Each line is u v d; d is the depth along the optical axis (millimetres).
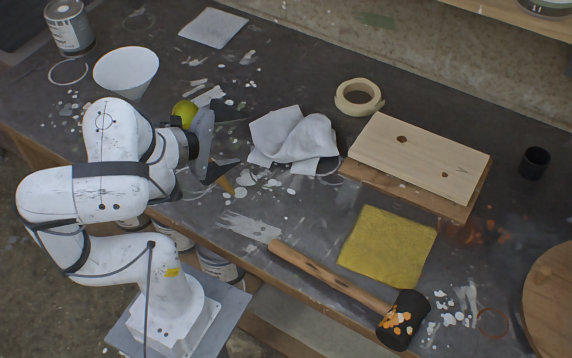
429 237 1136
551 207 1179
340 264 1106
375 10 1386
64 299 2033
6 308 2014
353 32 1476
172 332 989
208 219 1183
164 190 893
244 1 1621
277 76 1462
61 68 1509
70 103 1420
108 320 1978
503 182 1225
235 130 1344
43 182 691
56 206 688
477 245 1126
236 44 1551
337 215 1181
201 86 1446
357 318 1034
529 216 1166
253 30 1589
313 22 1530
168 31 1598
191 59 1516
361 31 1459
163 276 881
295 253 1093
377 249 1121
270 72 1473
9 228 2238
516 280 1073
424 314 990
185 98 1419
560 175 1233
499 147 1289
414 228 1151
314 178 1245
